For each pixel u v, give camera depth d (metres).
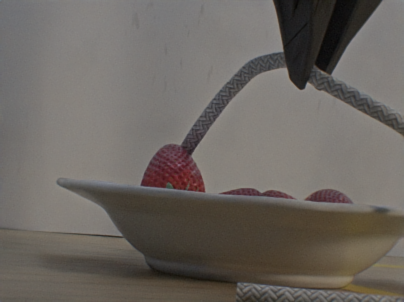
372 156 1.184
